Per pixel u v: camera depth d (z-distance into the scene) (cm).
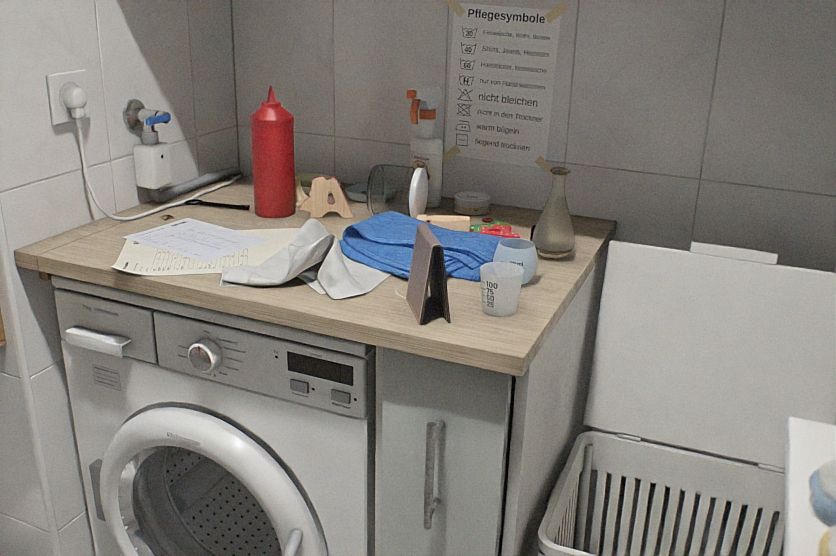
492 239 132.4
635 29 141.4
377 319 108.1
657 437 140.1
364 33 162.3
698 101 141.1
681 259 135.0
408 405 110.7
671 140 145.1
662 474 140.7
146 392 133.7
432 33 156.6
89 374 138.2
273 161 145.4
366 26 161.6
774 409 132.3
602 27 143.5
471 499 111.6
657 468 140.8
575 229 147.7
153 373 131.5
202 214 150.8
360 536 124.7
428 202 157.8
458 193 157.8
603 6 142.3
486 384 104.5
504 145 158.0
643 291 138.0
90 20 137.1
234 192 165.7
